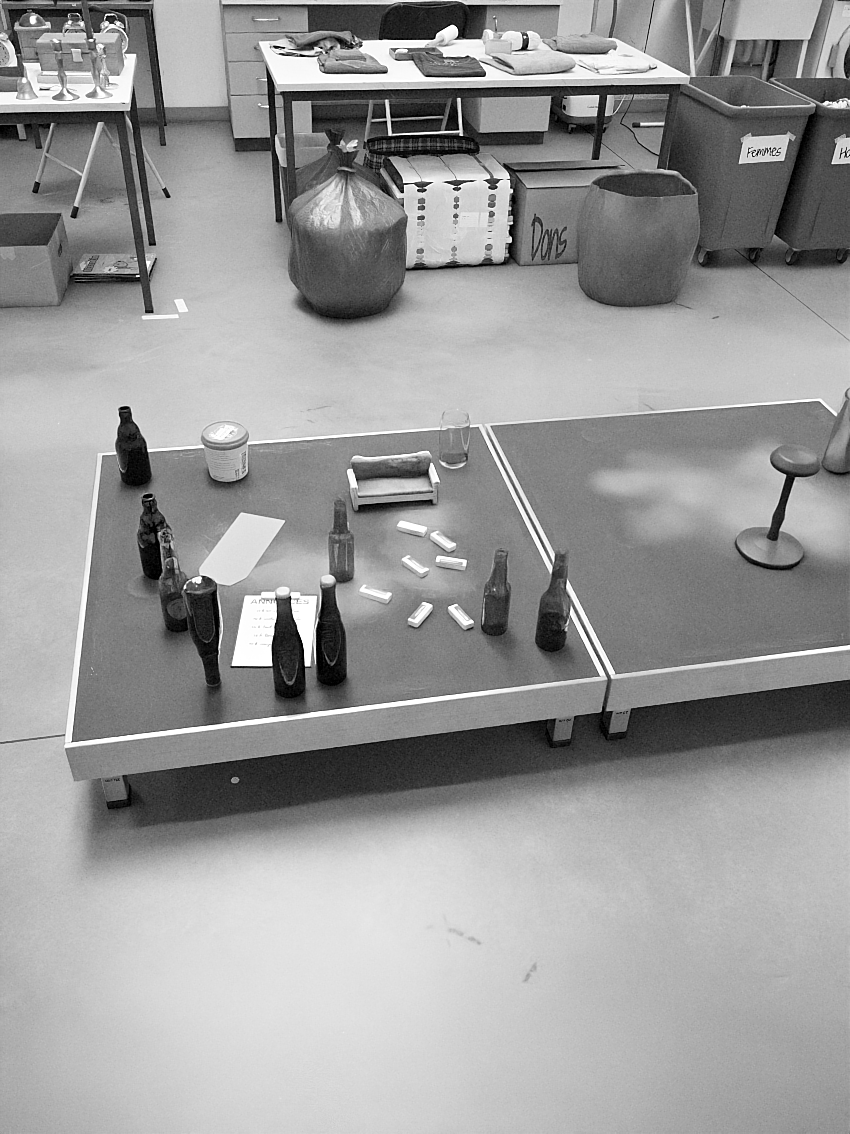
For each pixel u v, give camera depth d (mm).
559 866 1808
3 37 3458
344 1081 1492
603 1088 1495
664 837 1866
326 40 3928
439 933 1693
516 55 3795
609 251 3745
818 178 3997
